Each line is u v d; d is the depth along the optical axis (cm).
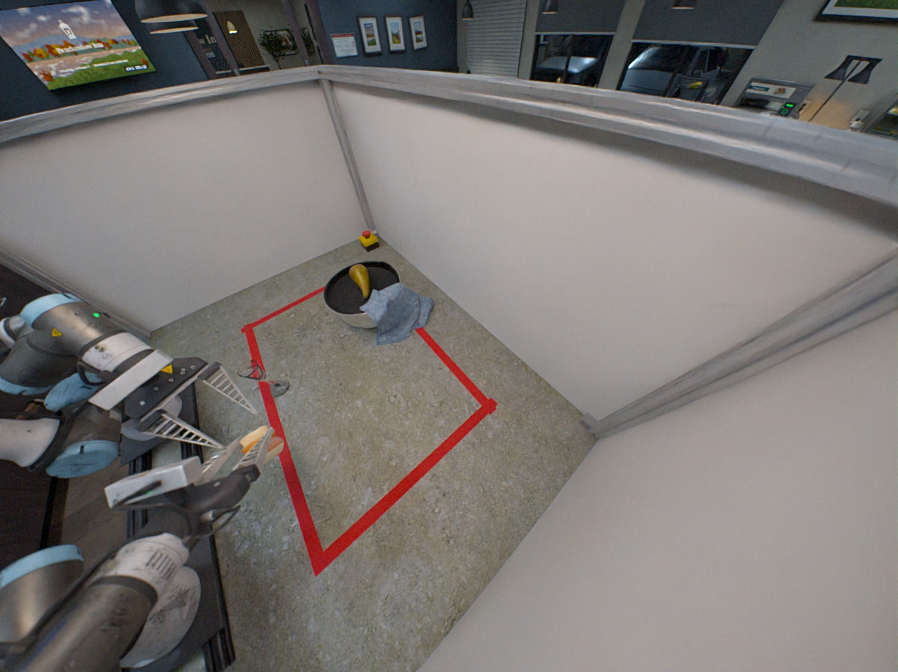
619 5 310.3
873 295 17.8
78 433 41.2
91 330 32.7
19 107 247.4
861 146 14.8
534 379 69.9
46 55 235.6
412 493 53.5
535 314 57.4
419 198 71.0
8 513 96.6
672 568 17.3
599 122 26.2
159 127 60.0
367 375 72.3
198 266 83.9
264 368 74.7
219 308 92.1
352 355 76.9
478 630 33.0
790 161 17.6
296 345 80.0
